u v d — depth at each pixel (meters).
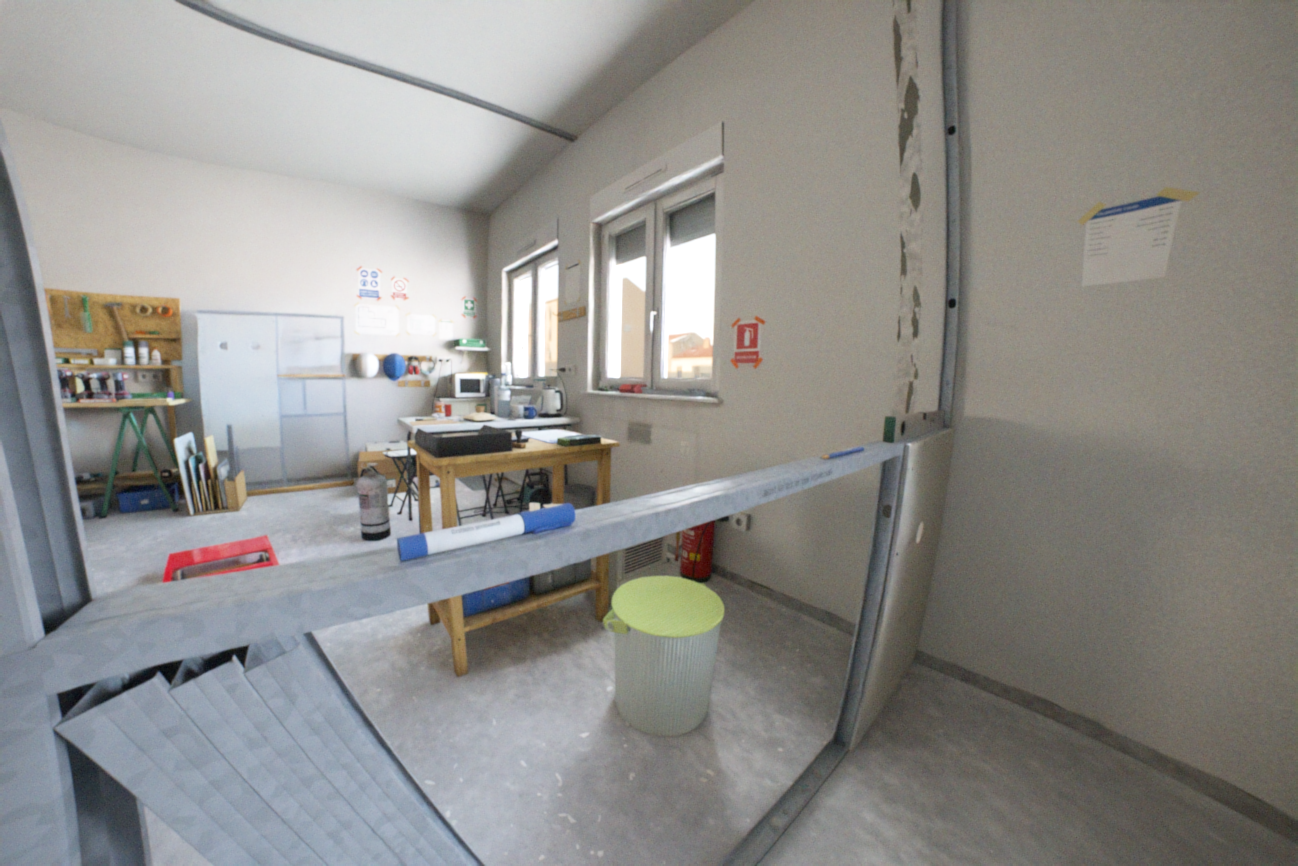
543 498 2.969
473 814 0.815
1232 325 0.751
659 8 1.731
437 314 4.252
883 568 0.906
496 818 0.811
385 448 3.732
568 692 1.251
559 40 1.956
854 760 0.949
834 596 1.589
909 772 0.889
